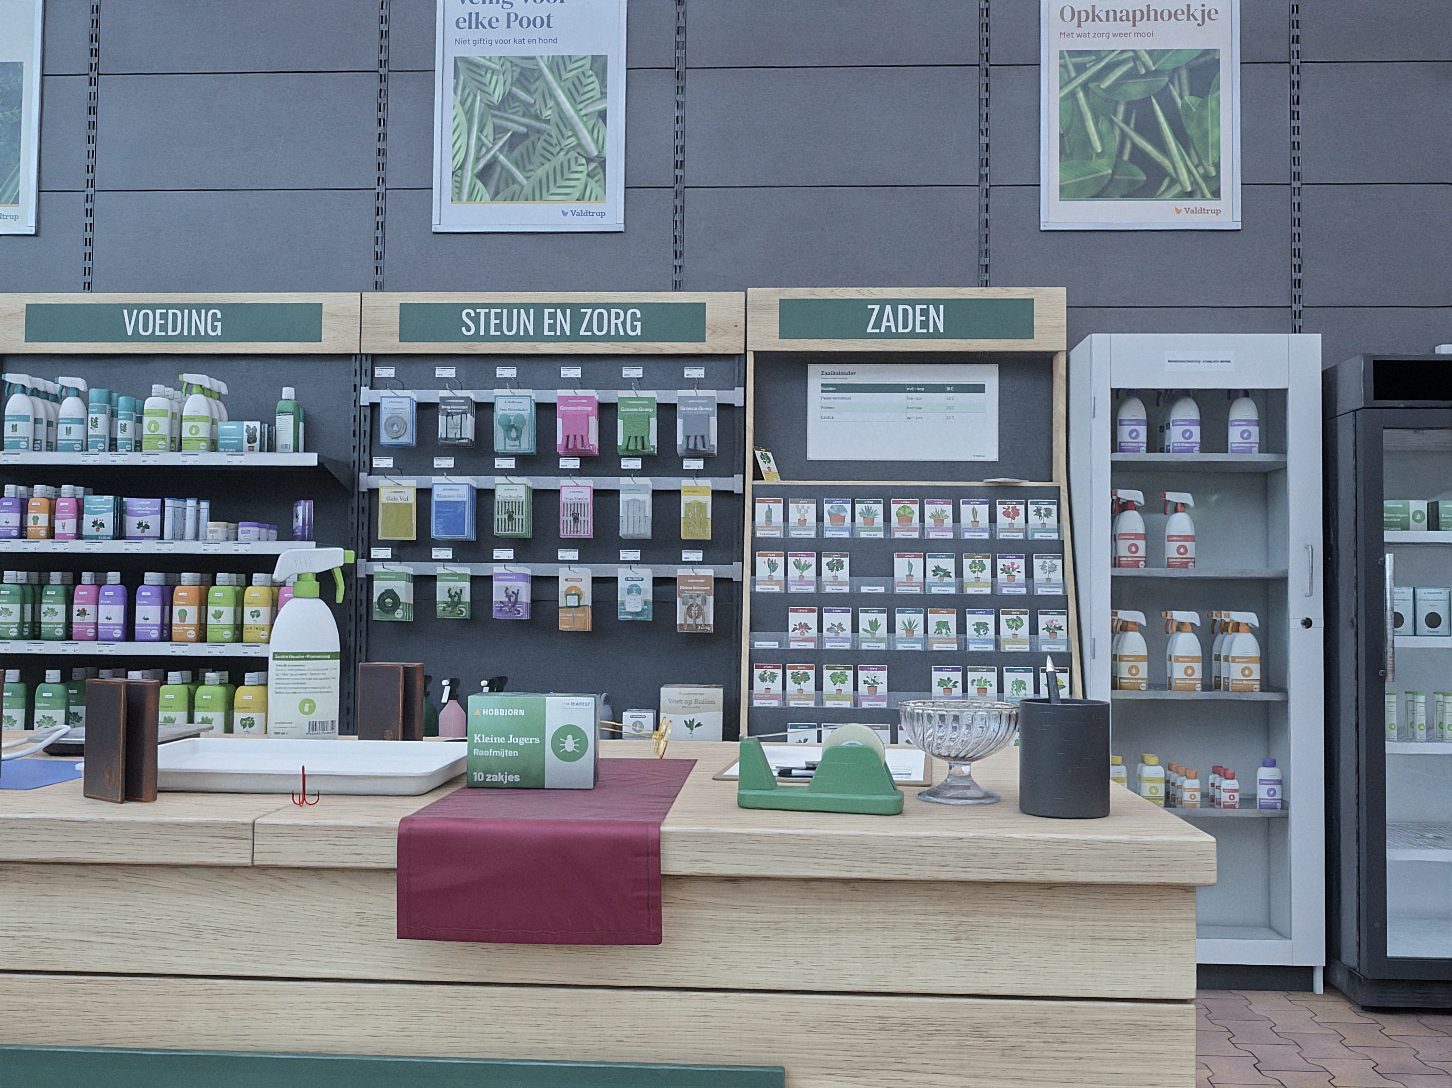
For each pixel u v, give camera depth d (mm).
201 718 4167
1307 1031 3569
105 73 4646
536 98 4558
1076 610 4177
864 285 4483
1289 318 4408
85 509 4214
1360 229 4406
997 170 4476
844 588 4174
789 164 4512
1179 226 4423
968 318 4308
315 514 4484
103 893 1183
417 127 4582
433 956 1166
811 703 4046
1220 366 3975
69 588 4334
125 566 4510
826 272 4491
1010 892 1143
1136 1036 1135
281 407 4252
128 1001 1180
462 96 4571
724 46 4539
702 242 4516
